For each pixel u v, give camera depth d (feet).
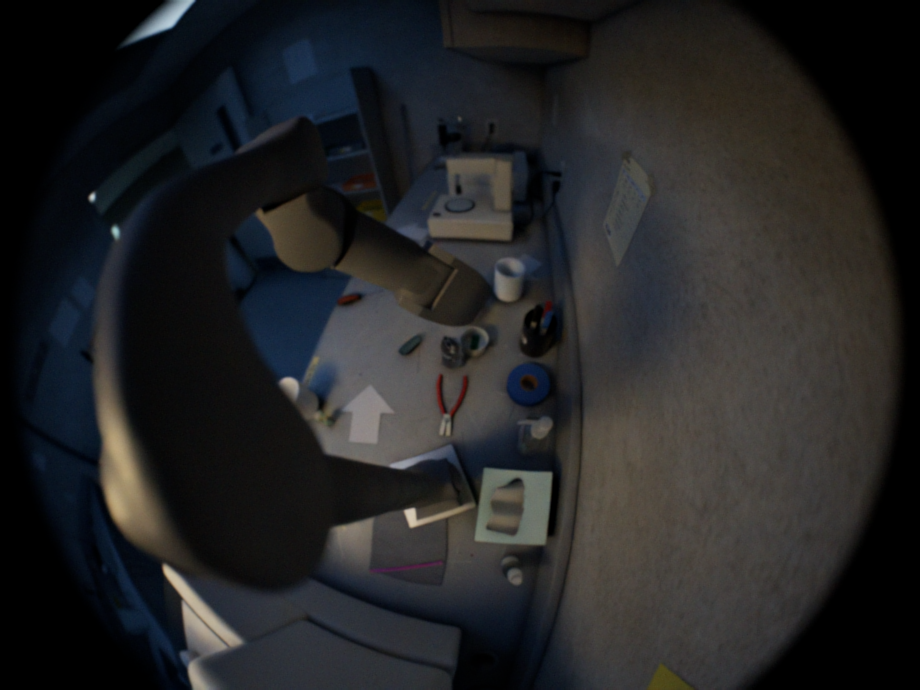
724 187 0.301
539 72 2.422
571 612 0.671
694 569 0.256
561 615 0.735
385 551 1.281
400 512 1.418
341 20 1.549
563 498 1.150
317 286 6.937
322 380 1.954
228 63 1.524
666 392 0.601
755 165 0.178
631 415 0.796
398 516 1.404
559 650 0.557
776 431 0.190
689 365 0.506
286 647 0.381
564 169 1.976
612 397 0.988
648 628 0.261
